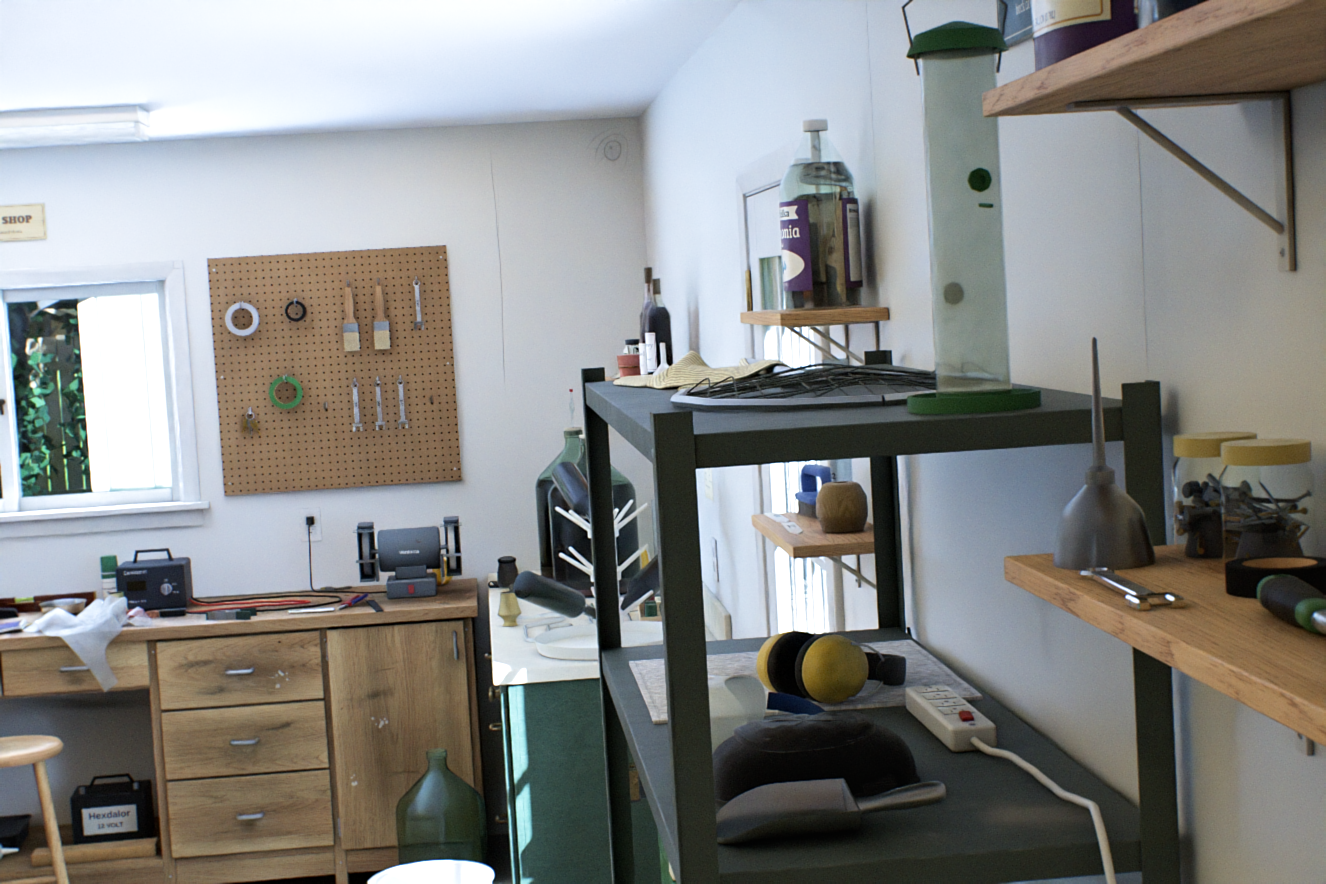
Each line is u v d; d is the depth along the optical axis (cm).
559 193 713.4
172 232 702.3
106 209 699.8
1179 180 177.2
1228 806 175.1
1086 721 216.0
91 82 519.9
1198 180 172.6
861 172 319.2
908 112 282.9
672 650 178.2
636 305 718.4
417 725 658.1
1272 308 158.4
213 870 657.3
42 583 706.0
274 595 703.4
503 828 726.1
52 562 705.9
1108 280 198.8
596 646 550.6
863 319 304.3
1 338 704.3
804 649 245.2
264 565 712.5
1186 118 174.5
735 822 193.1
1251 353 163.3
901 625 301.0
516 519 719.5
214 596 706.8
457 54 506.1
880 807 191.7
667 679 179.3
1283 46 119.9
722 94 482.3
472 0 416.9
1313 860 157.4
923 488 288.9
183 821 653.3
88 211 699.3
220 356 704.1
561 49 508.3
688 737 178.9
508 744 533.7
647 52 525.3
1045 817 192.5
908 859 181.8
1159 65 127.1
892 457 299.6
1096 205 201.0
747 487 483.1
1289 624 126.4
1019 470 236.4
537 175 712.4
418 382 710.9
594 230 715.4
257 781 654.6
